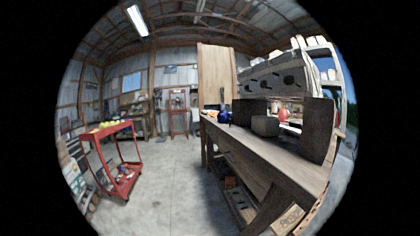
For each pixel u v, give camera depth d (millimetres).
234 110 498
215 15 1359
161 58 2586
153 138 2901
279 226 126
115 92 2393
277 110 788
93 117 1721
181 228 477
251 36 2461
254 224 236
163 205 715
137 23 759
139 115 2332
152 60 2387
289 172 112
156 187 967
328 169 58
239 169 393
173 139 2795
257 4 701
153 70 2527
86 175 506
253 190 277
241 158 377
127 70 2341
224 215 630
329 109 67
